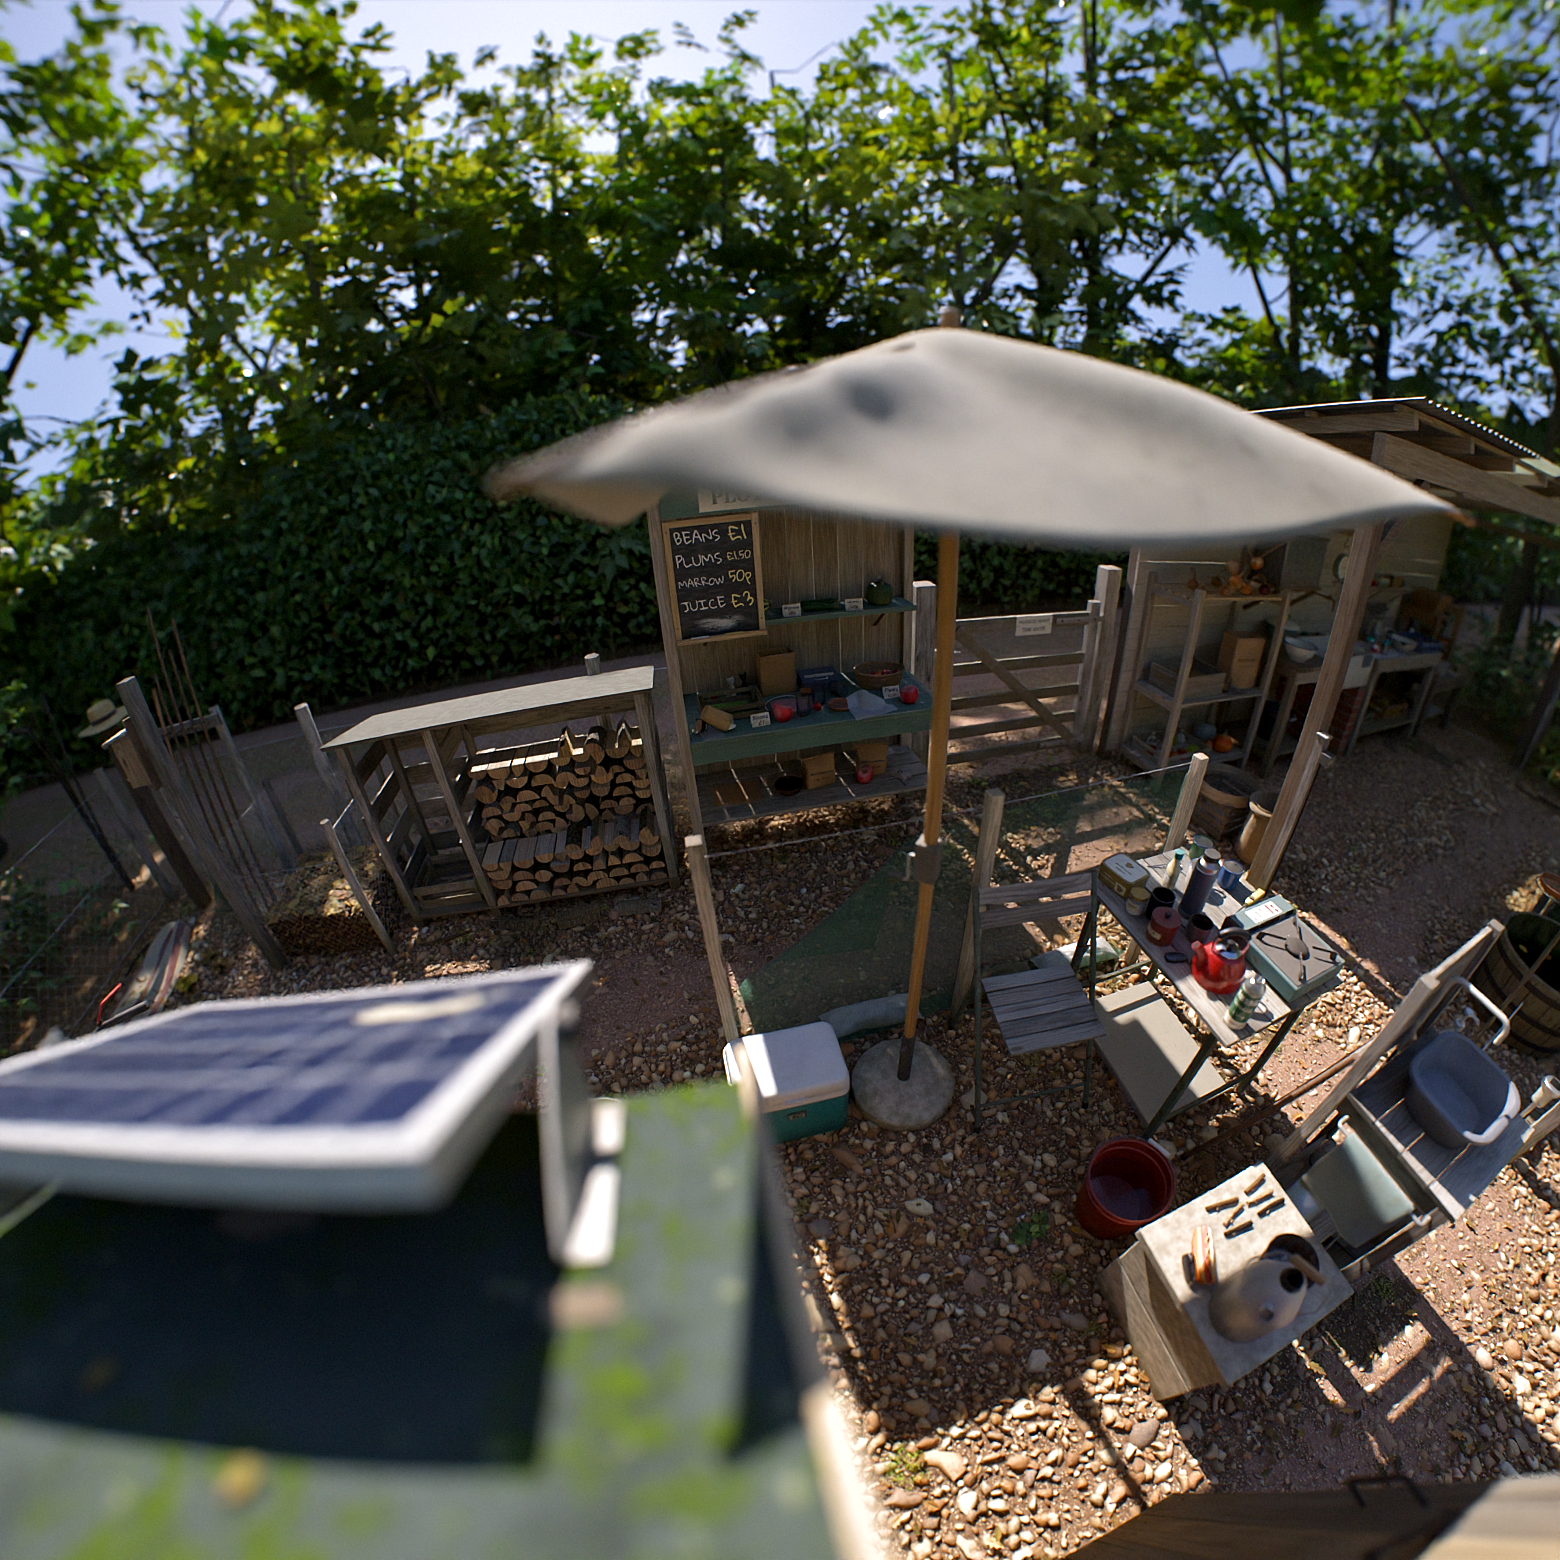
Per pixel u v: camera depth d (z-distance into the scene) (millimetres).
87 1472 120
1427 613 3781
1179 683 3267
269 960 2518
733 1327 300
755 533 2281
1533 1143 1160
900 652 3307
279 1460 166
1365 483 603
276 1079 351
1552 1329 773
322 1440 186
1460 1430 692
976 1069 1872
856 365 648
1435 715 4165
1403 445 1628
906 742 3562
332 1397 215
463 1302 313
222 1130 252
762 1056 1868
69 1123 226
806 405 559
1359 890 2651
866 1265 1533
